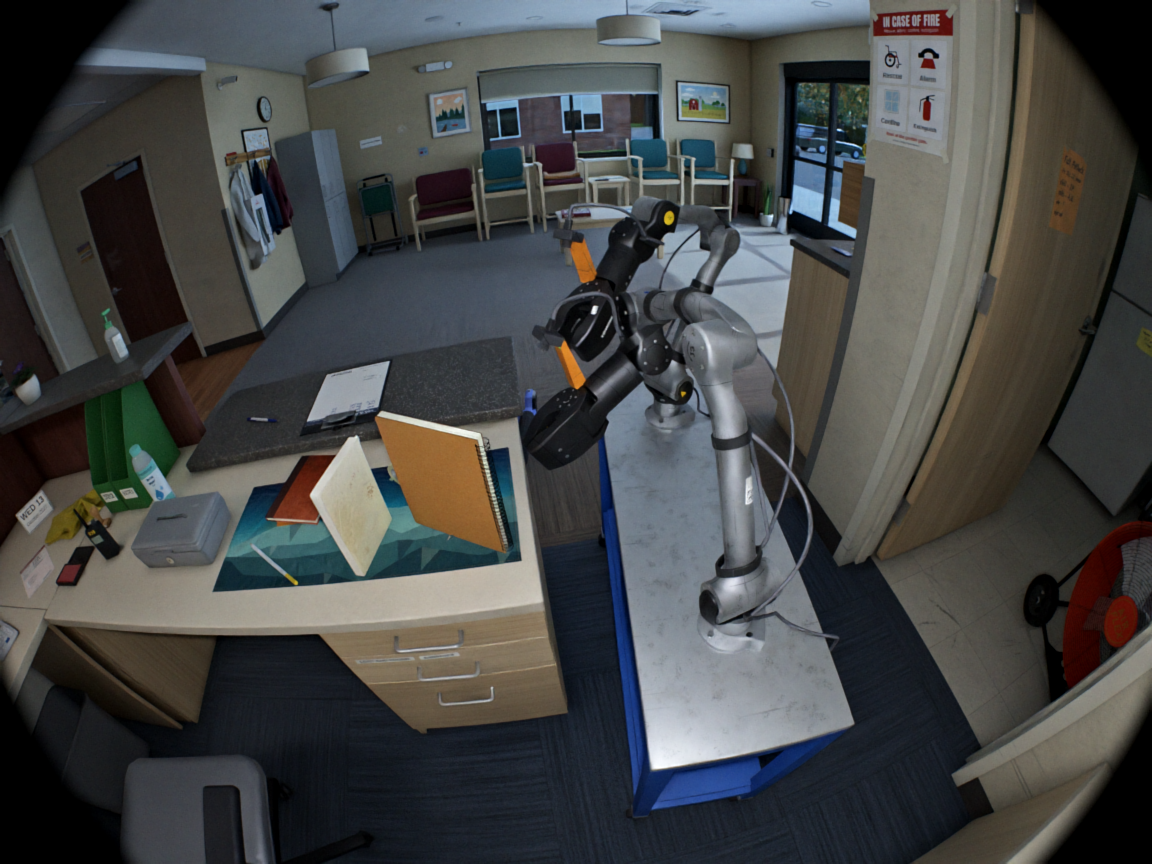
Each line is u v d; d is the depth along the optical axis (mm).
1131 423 1274
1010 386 1126
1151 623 402
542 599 762
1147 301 1064
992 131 648
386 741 1167
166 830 483
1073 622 951
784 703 591
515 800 1040
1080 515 1519
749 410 2395
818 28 3405
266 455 1083
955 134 710
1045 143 626
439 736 1194
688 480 987
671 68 4956
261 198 3277
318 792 998
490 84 4862
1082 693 508
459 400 1183
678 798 863
